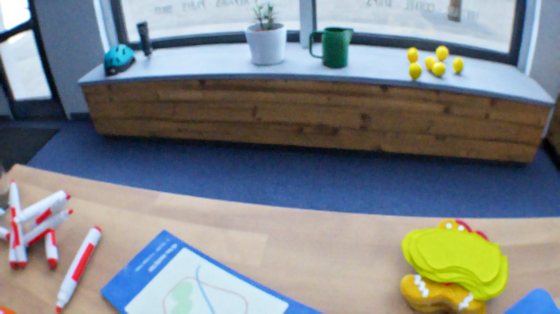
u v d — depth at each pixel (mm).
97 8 1616
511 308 219
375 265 295
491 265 231
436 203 1307
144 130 1747
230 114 1564
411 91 1297
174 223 356
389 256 301
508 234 295
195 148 1768
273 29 1469
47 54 1880
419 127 1394
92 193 403
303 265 303
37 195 402
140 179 1574
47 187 417
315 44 1669
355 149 1590
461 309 214
